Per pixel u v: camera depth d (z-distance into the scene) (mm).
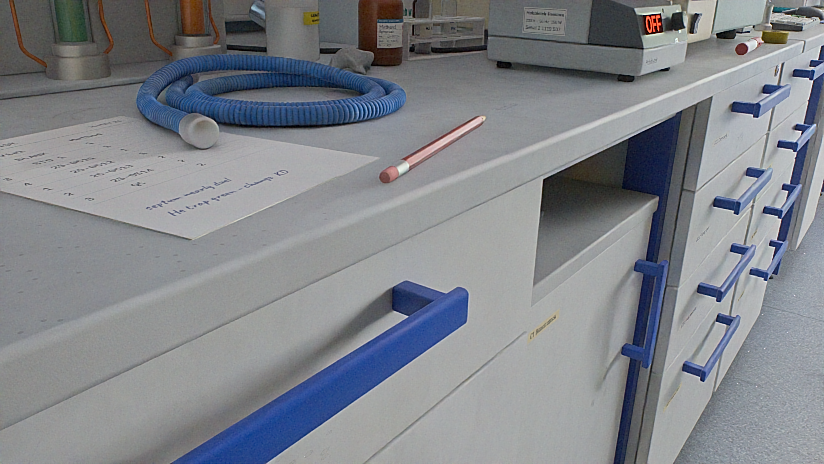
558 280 705
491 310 507
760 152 1327
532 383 724
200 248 262
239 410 314
